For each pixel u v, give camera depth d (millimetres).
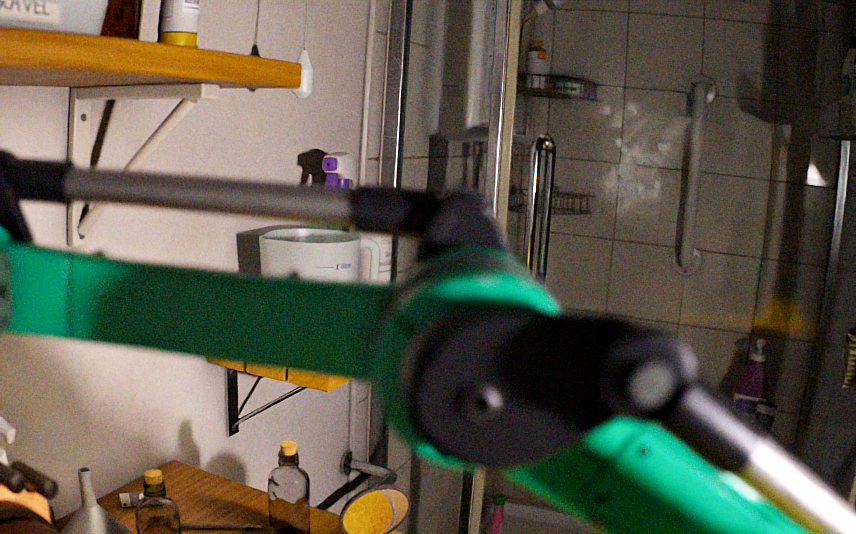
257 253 935
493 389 195
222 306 245
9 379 579
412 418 202
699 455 189
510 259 253
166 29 570
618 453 227
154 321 246
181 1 566
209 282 243
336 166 931
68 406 651
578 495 230
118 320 246
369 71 1133
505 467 200
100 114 651
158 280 243
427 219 272
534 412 197
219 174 841
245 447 953
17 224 265
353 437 1238
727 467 184
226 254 874
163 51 452
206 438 870
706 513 231
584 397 196
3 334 570
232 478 929
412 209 271
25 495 393
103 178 271
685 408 181
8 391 578
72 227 626
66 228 631
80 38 383
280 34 912
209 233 838
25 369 597
